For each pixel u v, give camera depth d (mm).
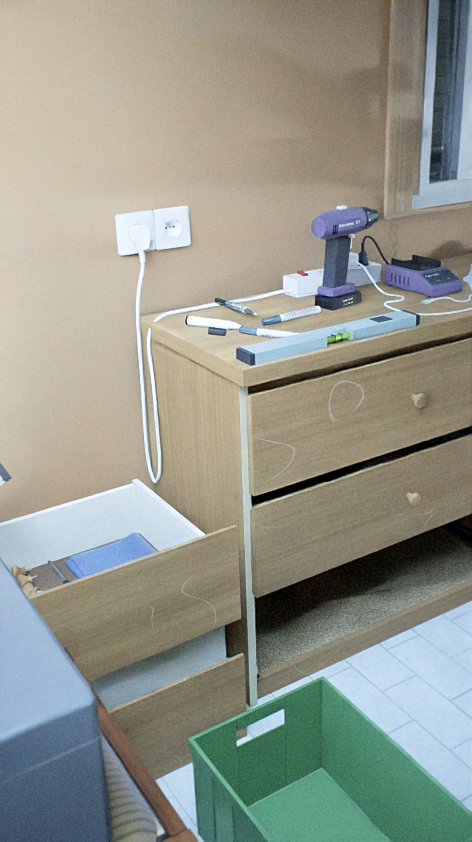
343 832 1467
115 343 1818
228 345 1587
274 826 1483
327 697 1521
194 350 1599
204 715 1615
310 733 1553
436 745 1658
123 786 1016
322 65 1871
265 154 1866
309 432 1588
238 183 1853
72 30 1567
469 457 1861
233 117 1796
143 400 1856
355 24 1882
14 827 846
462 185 2200
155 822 991
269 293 1883
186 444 1739
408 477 1775
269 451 1550
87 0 1565
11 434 1758
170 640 1513
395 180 2066
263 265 1956
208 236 1855
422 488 1810
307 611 1998
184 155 1765
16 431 1762
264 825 1486
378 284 1978
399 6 1913
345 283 1794
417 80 2005
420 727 1703
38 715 830
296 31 1811
